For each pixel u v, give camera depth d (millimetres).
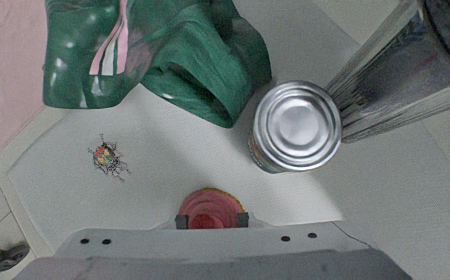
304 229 173
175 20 264
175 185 291
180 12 262
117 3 260
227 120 290
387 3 301
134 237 170
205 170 290
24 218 302
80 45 255
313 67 296
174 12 271
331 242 153
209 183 288
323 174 279
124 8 315
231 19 303
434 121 275
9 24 348
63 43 247
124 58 315
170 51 228
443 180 264
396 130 277
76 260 63
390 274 52
